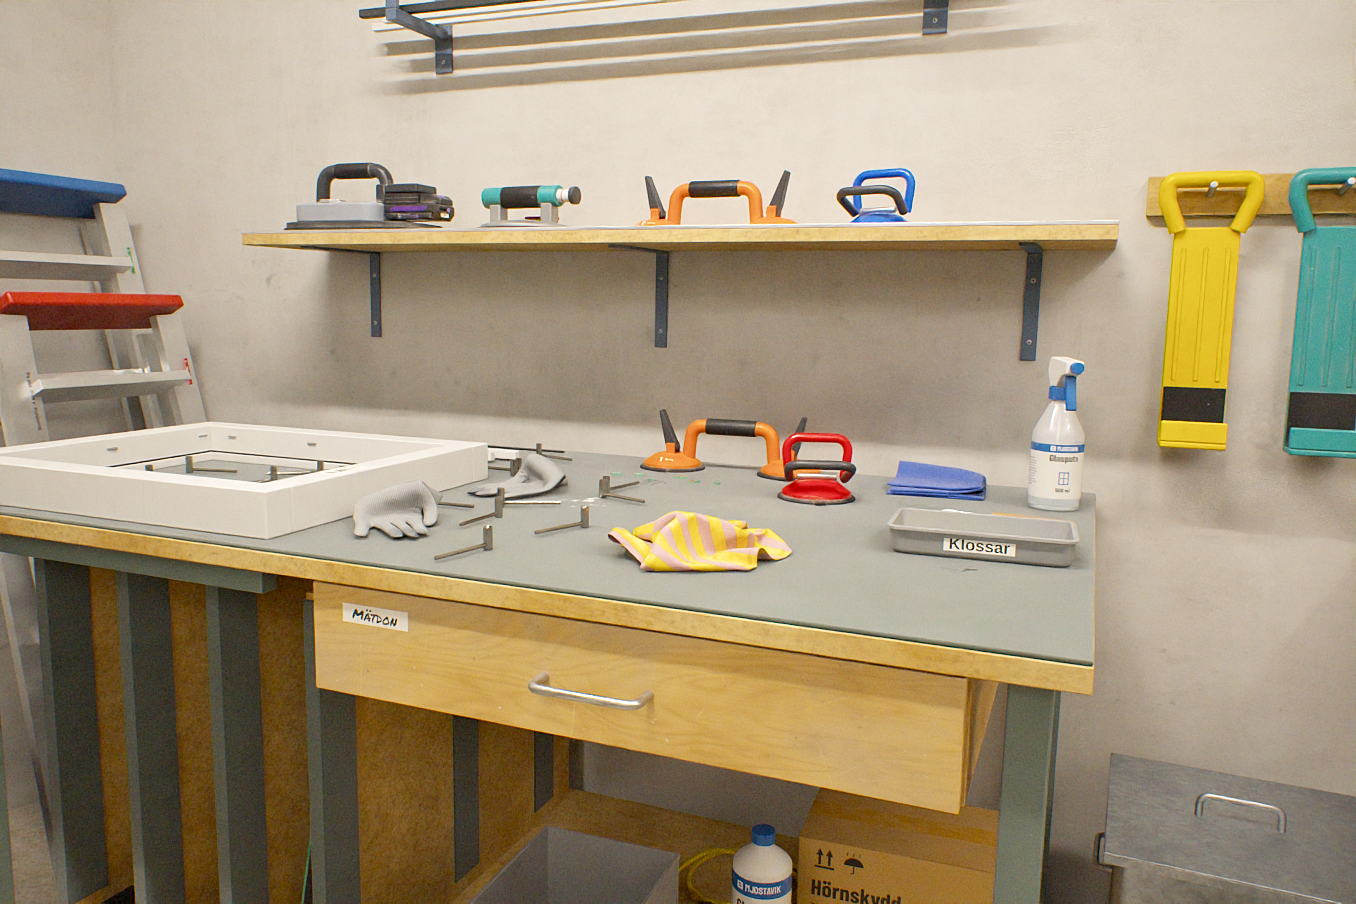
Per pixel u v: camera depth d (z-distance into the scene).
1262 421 1.573
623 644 1.036
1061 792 1.758
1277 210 1.518
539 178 1.992
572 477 1.715
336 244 1.893
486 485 1.554
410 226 1.913
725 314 1.882
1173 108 1.566
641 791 2.077
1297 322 1.503
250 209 2.274
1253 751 1.636
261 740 1.485
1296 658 1.596
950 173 1.702
